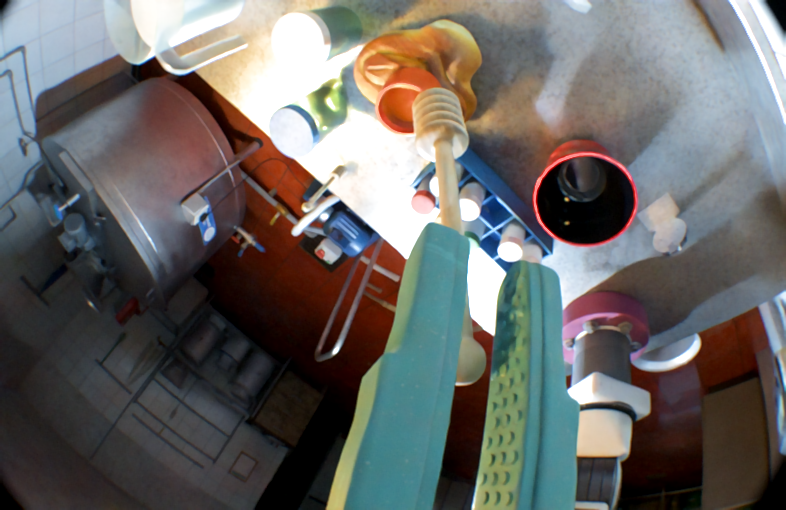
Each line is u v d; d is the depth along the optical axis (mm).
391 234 591
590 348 454
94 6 946
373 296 2308
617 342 436
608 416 353
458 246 76
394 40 334
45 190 1472
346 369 3411
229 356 3522
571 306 512
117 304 1770
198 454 3088
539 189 355
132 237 1137
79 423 2390
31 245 1579
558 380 62
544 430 55
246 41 438
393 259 2008
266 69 462
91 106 1457
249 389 3467
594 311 460
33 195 1373
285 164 1850
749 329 1175
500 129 395
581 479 314
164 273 1360
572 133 356
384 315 2436
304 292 2688
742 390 1274
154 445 2835
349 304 2527
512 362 69
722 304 378
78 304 2806
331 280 2414
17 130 976
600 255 443
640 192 357
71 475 1647
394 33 339
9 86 766
